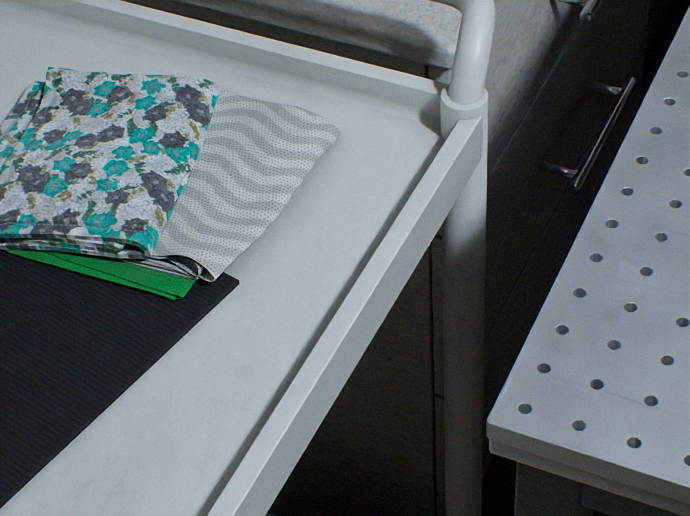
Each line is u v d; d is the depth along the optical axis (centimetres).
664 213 74.5
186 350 83.3
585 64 143.8
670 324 69.4
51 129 94.4
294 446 78.2
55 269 87.8
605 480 65.5
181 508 75.9
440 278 122.5
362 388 137.8
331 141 93.6
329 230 89.3
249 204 89.0
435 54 103.3
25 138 93.8
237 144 92.8
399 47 104.3
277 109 94.9
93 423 80.1
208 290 85.9
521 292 146.0
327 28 106.2
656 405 66.2
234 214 88.4
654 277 71.6
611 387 67.1
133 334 83.9
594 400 66.6
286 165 91.0
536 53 126.4
